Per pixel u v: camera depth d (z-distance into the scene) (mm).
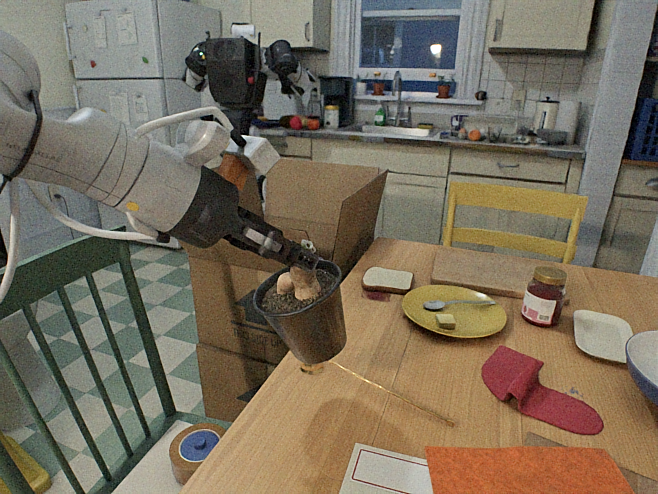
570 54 2368
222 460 496
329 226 1478
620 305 875
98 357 1846
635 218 1956
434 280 944
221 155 437
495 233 1267
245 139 402
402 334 762
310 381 636
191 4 2685
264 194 2347
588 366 678
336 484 470
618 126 1819
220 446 516
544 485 461
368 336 754
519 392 576
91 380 1700
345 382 636
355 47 2828
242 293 1159
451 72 2676
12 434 1411
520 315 831
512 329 783
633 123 1880
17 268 633
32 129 271
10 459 593
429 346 728
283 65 1966
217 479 471
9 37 283
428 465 491
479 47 2512
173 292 2442
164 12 2476
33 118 270
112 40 2545
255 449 513
